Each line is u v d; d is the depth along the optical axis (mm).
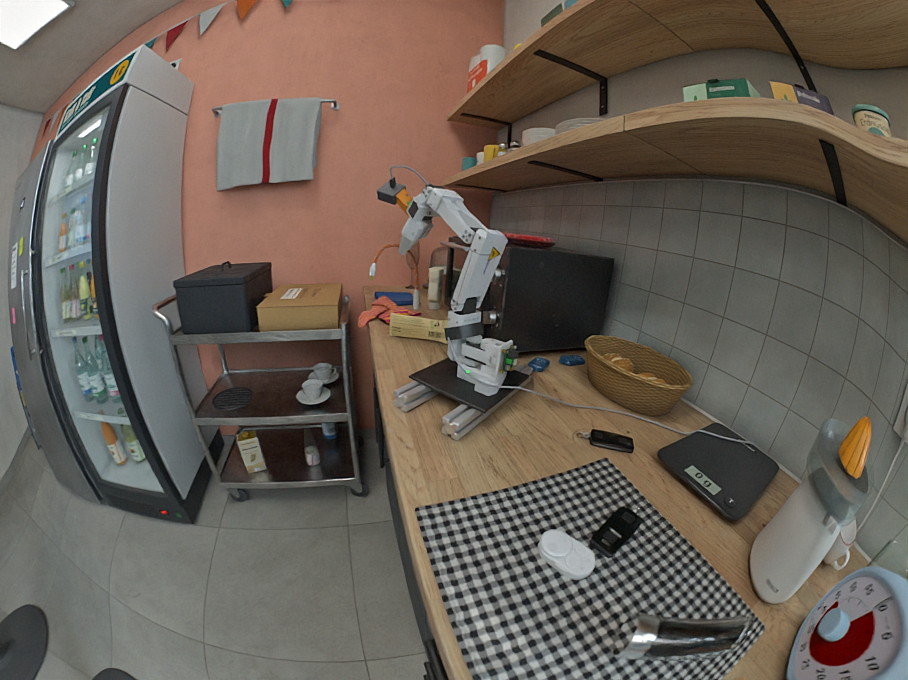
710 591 167
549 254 652
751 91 196
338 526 1129
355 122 1151
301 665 524
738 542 213
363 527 1144
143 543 693
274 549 951
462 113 1122
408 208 556
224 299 867
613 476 359
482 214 1469
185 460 982
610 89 650
